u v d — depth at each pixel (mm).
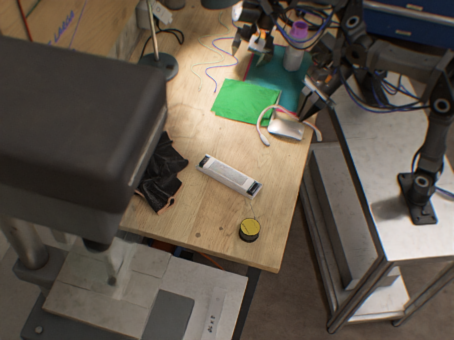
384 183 1485
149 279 848
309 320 1962
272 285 2039
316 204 2066
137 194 1315
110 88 468
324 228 2006
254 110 1472
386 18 2446
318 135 1467
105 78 475
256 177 1356
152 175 1347
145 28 1581
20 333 1025
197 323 1068
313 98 1325
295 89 1526
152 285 842
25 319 1072
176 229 1270
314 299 2008
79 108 454
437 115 1171
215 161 1357
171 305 1058
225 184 1340
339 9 1385
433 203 1448
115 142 434
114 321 809
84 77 475
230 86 1523
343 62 1269
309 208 2069
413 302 1769
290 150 1405
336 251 1918
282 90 1524
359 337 1926
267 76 1555
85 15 1169
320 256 1953
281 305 1994
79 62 486
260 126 1451
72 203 524
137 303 825
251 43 1330
